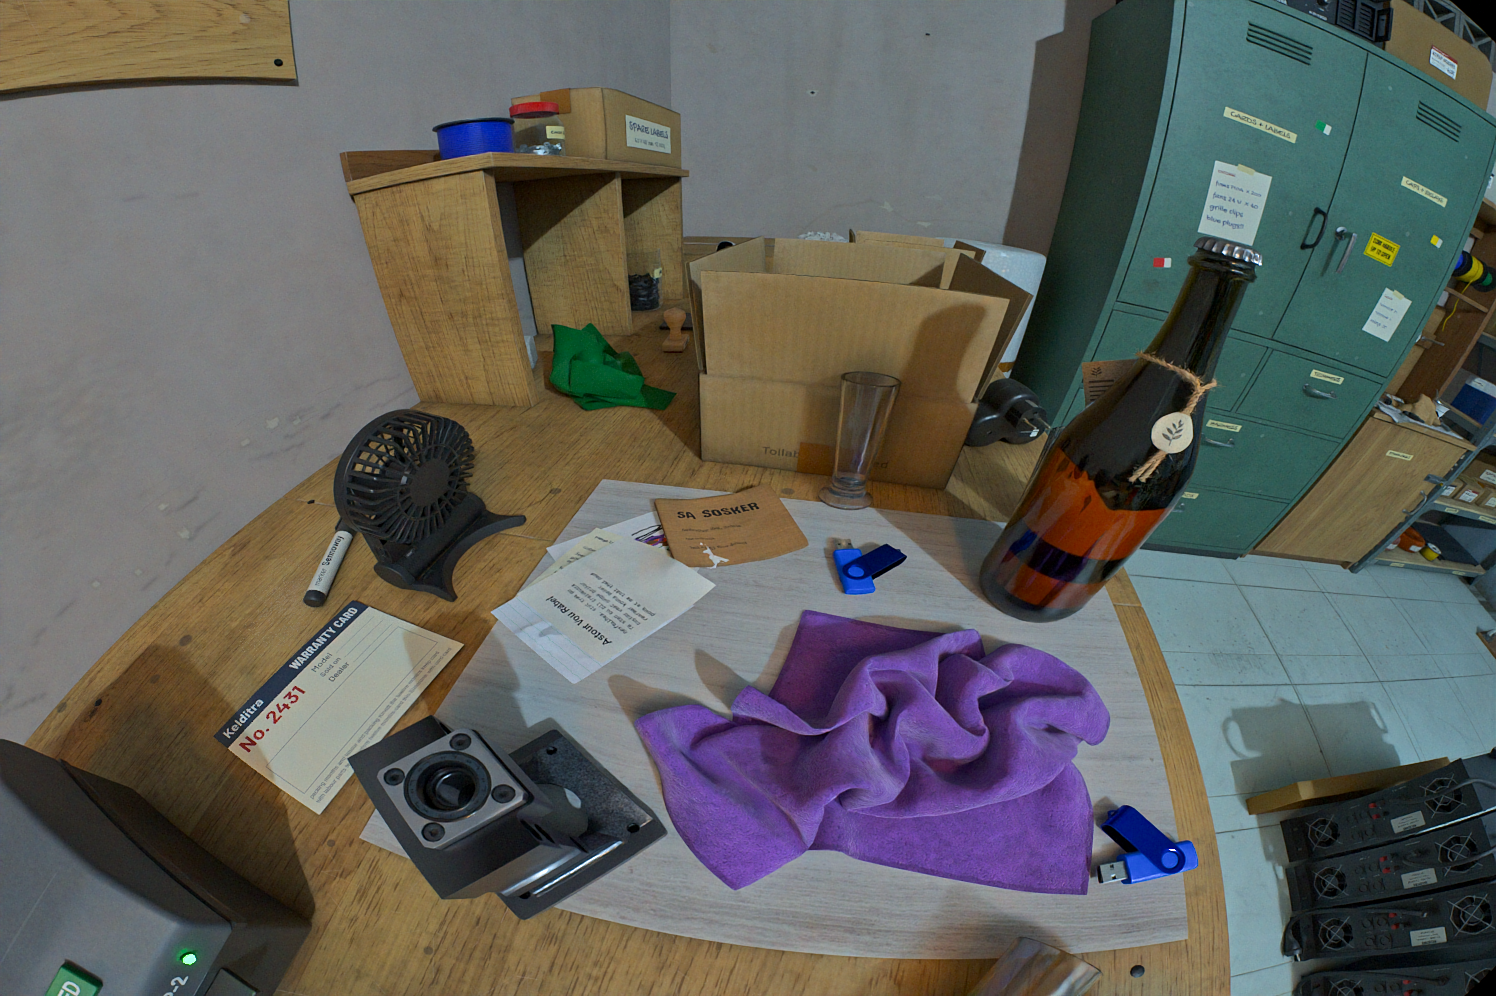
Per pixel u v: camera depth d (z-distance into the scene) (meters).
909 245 0.693
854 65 0.953
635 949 0.153
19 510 0.193
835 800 0.214
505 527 0.401
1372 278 0.642
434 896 0.165
